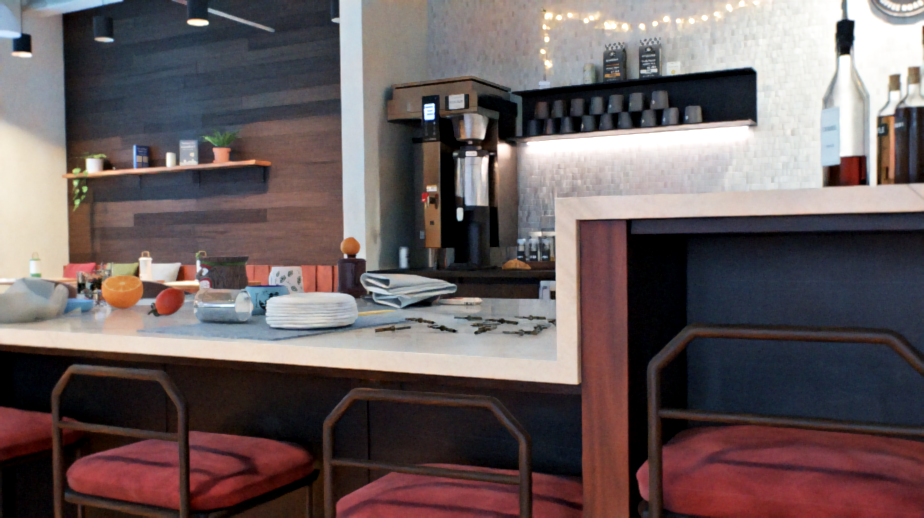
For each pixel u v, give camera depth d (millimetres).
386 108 4825
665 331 1302
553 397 1514
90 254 8457
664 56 4526
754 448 1104
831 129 1405
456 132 4521
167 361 1587
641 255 1201
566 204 1171
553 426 1515
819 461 1044
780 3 4244
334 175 7016
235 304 1732
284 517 1815
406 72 5003
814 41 4175
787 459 1058
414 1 5077
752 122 4199
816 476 1012
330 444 1246
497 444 1569
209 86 7643
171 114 7875
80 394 2115
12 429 1853
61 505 1542
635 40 4598
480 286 4351
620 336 1152
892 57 4016
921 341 1238
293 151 7211
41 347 1759
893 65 4015
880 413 1266
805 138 4207
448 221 4683
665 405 1302
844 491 976
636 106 4435
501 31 4973
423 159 4651
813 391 1309
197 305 1753
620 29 4636
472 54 5068
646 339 1221
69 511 2147
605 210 1145
